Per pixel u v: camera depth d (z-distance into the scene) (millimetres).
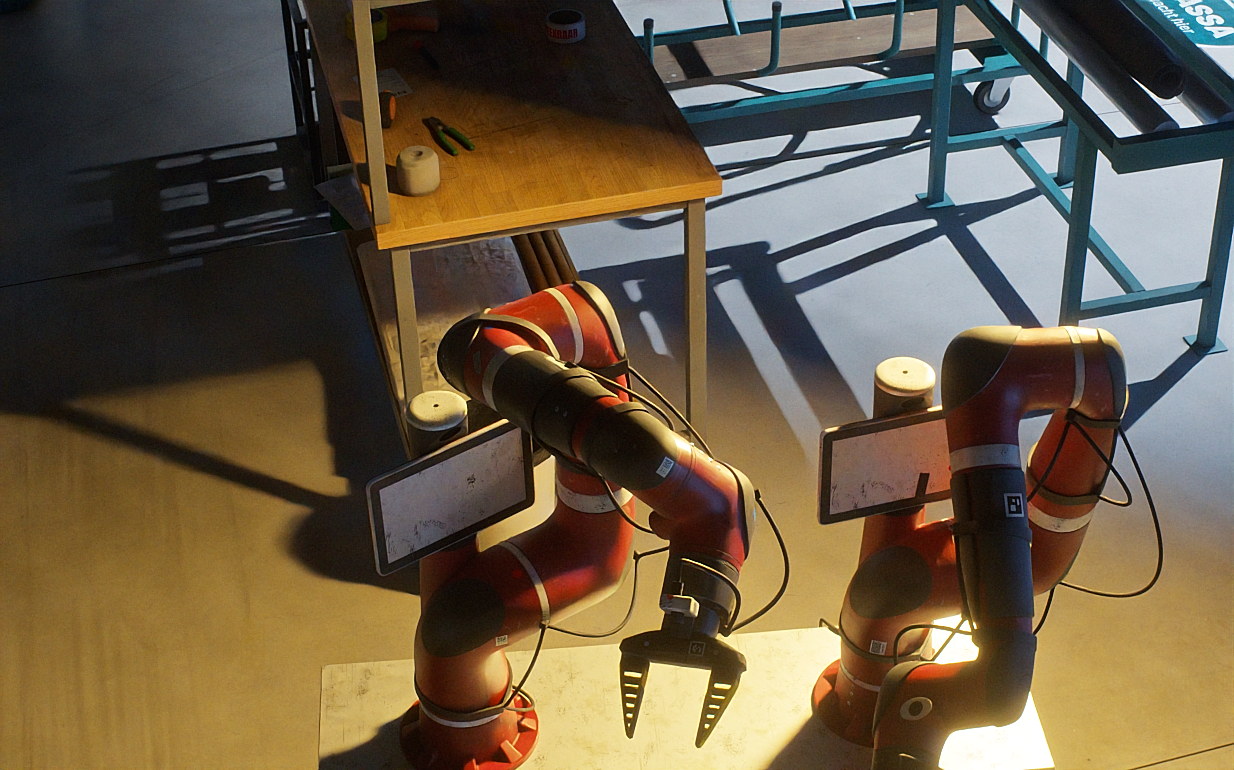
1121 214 6003
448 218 4359
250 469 5109
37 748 4327
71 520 4957
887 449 2816
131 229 6059
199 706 4430
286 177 6281
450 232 4360
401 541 2784
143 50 7030
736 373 5396
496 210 4380
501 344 2558
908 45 6423
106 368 5478
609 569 2891
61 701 4445
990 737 3066
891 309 5622
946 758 3034
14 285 5826
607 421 2333
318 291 5758
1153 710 4353
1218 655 4484
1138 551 4779
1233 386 5299
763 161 6290
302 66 5827
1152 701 4376
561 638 4590
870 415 5235
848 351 5465
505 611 2813
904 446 2822
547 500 4530
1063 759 4247
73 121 6624
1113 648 4515
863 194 6119
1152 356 5416
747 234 5950
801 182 6183
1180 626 4565
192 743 4339
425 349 5086
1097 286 5694
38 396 5380
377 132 4219
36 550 4866
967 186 6147
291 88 6380
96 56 7006
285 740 4344
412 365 4559
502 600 2810
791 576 4743
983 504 2527
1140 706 4365
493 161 4551
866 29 6519
